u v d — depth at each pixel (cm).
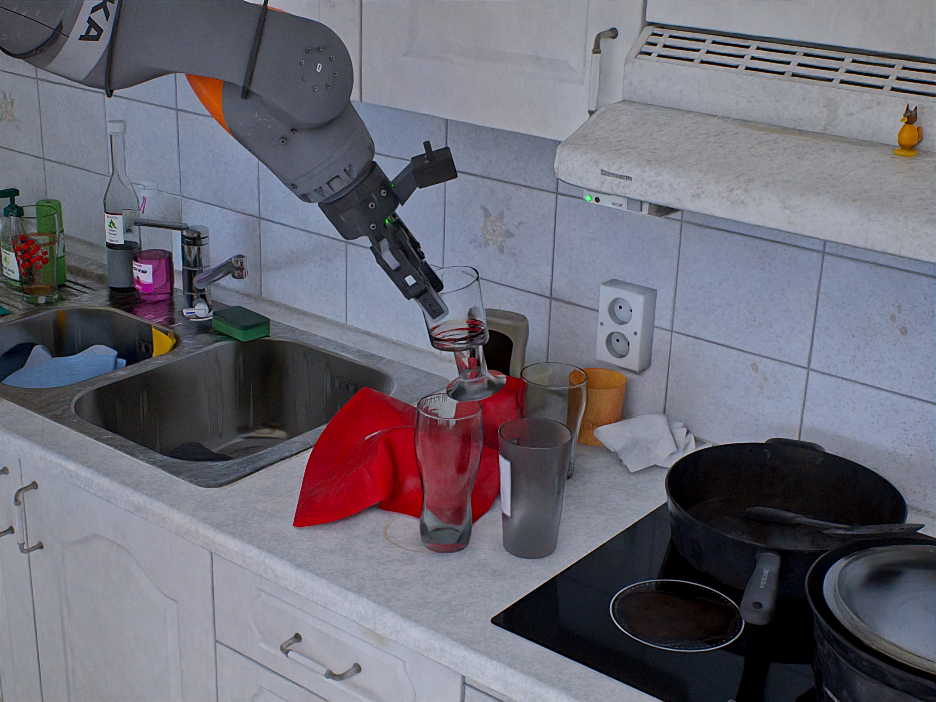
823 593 131.2
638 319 190.2
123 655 190.4
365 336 228.4
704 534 154.6
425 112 165.9
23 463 193.6
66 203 273.2
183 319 232.4
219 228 246.1
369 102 171.1
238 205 241.3
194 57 123.9
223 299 243.5
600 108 140.9
